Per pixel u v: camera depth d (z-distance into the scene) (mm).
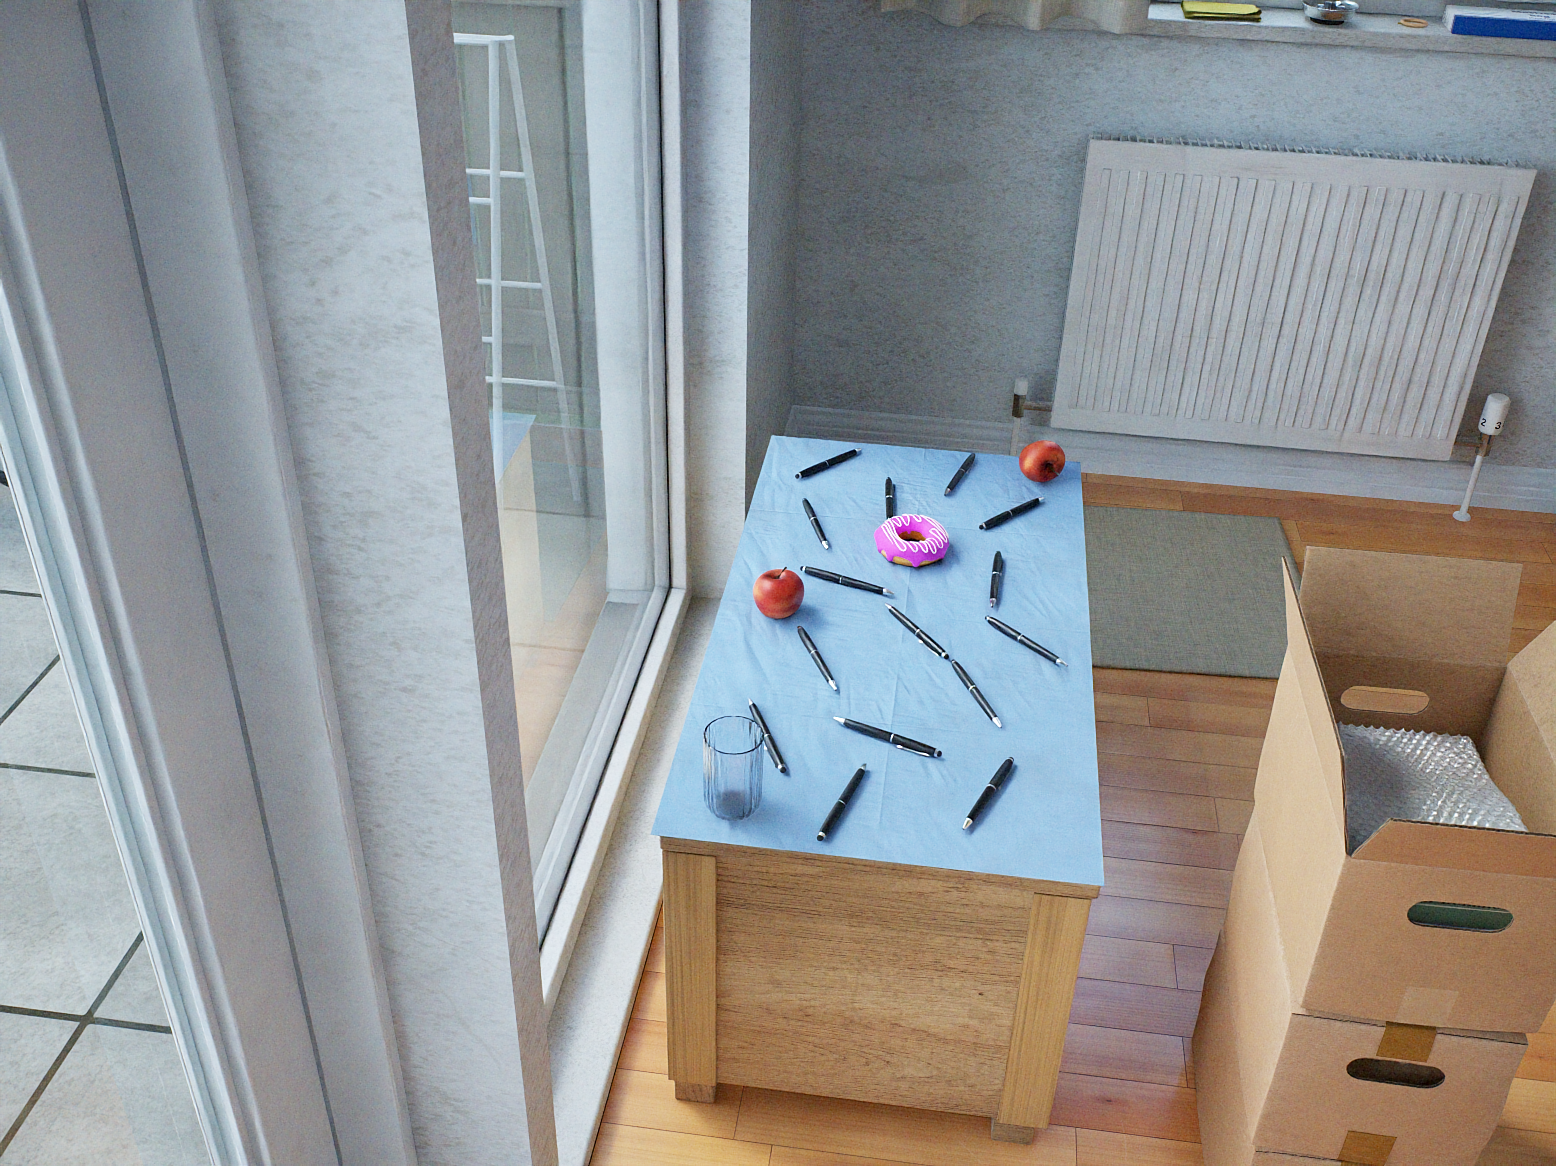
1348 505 3173
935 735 1779
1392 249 2830
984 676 1878
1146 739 2510
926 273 3079
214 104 923
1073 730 1793
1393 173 2754
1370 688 2643
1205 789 2409
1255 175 2789
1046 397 3193
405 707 1200
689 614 2725
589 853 2139
